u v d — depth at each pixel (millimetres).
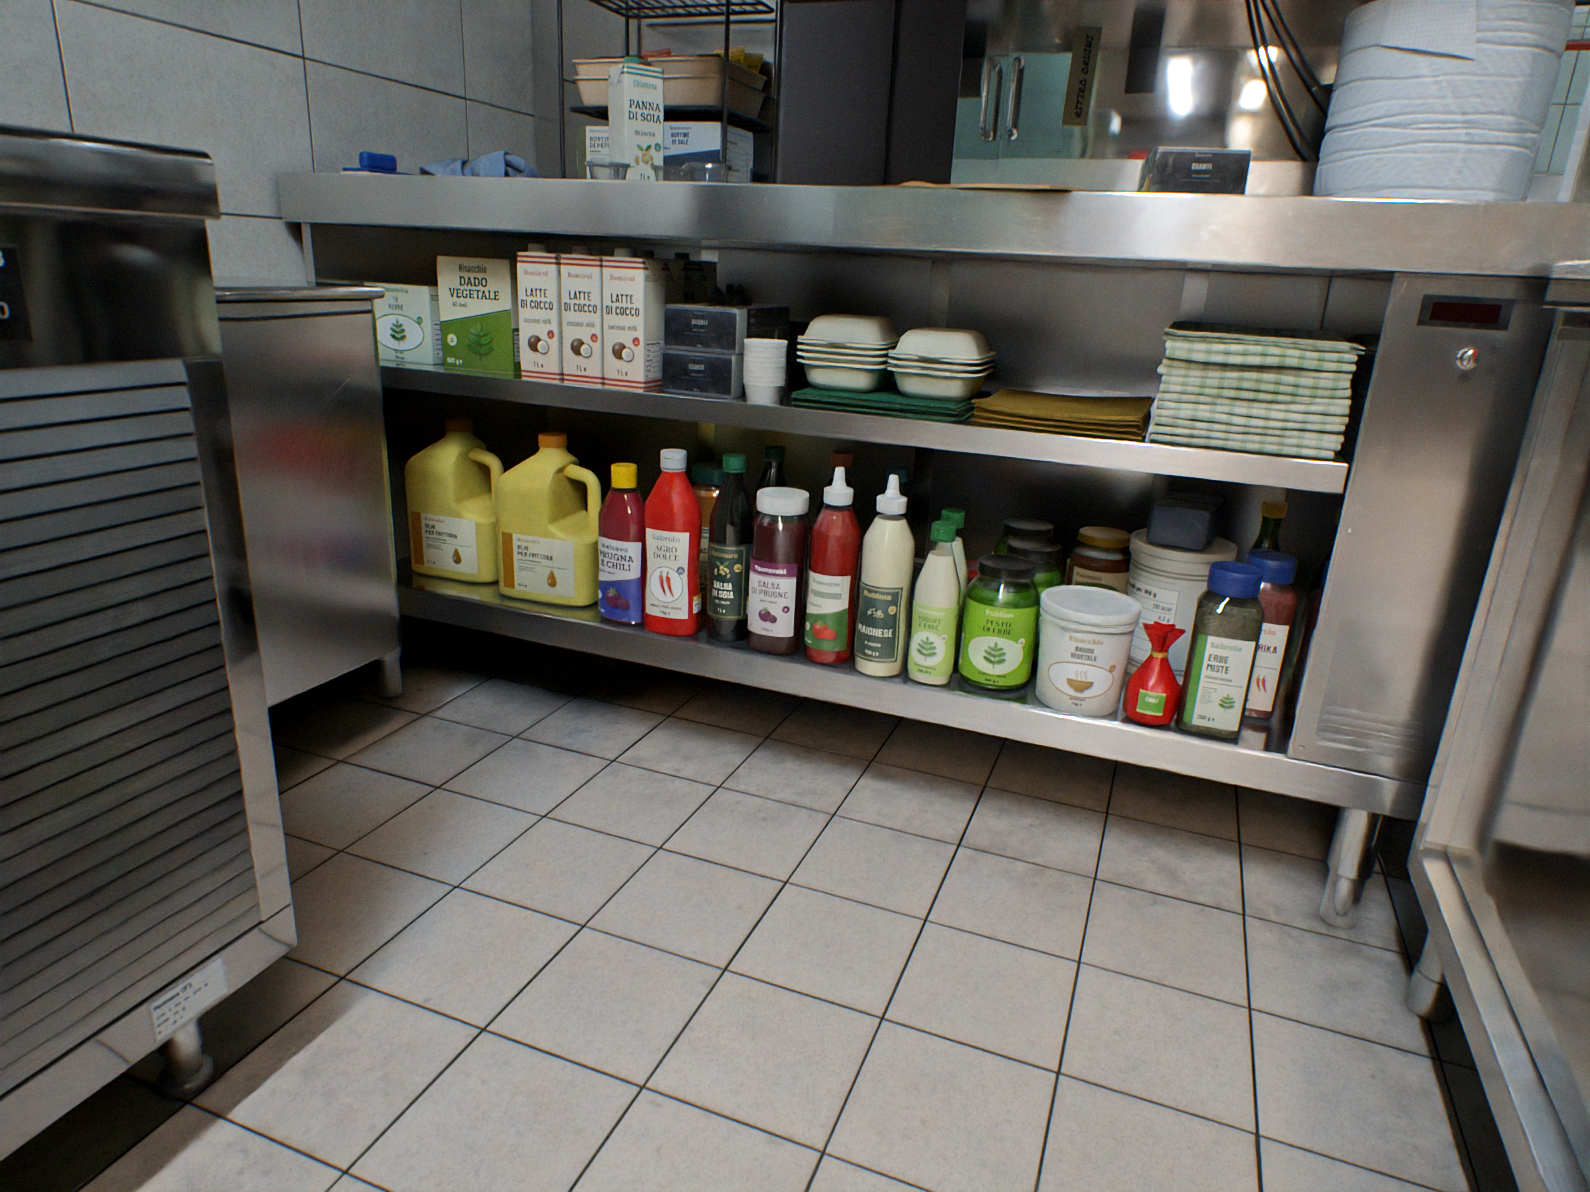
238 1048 1061
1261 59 1690
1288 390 1212
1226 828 1593
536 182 1440
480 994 1156
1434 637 1198
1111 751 1382
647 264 1462
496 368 1663
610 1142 972
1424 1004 1193
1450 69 1258
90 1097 992
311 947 1218
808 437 2101
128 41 1368
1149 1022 1166
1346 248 1106
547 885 1361
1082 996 1203
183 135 1461
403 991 1154
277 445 1325
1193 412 1258
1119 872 1460
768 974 1212
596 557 1716
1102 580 1619
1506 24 1231
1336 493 1258
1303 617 1358
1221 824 1604
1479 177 1285
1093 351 1851
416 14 1834
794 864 1438
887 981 1211
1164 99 1757
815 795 1628
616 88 1628
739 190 1336
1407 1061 1128
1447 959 1023
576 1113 1002
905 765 1742
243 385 1264
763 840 1493
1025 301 1870
